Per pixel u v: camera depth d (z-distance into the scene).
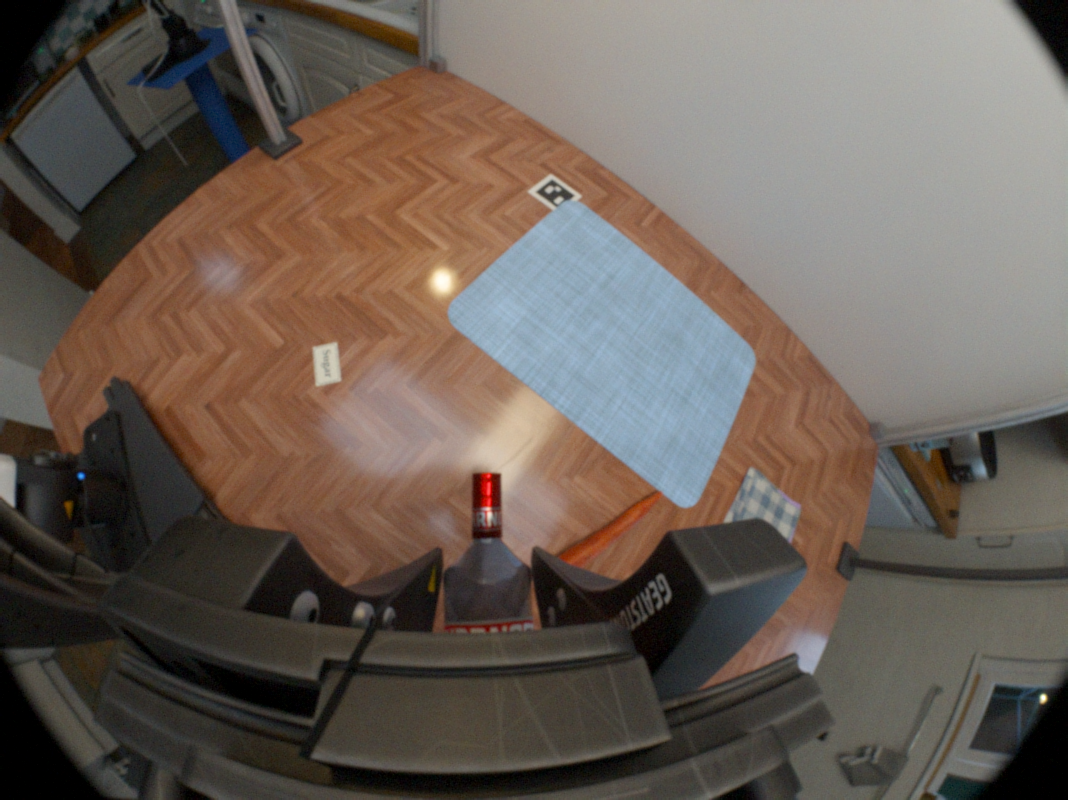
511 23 0.398
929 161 0.217
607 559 0.357
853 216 0.341
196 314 0.309
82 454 0.193
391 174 0.431
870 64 0.192
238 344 0.317
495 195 0.464
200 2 0.596
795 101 0.286
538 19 0.374
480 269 0.421
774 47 0.251
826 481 0.479
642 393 0.427
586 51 0.387
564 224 0.477
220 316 0.318
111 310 0.268
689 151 0.433
